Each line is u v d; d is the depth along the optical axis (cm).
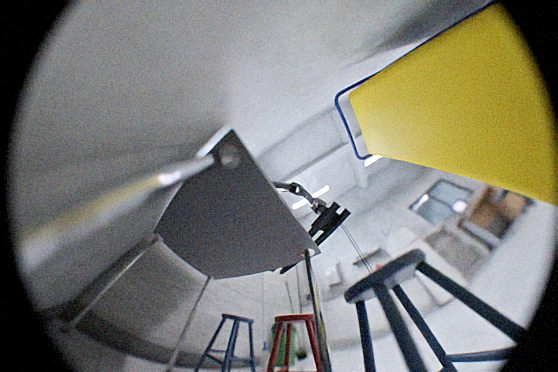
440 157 14.9
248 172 34.4
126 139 7.0
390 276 13.7
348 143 333.1
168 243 55.4
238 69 12.6
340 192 461.5
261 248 49.8
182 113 12.8
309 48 14.6
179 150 20.6
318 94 54.6
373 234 240.7
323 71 27.7
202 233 47.1
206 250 53.6
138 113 6.5
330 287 197.2
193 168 15.5
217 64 9.5
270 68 16.5
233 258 55.1
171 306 38.0
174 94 8.9
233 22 5.4
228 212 40.9
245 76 15.1
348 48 17.7
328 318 120.4
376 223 258.2
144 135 9.4
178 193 37.6
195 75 8.8
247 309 86.6
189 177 14.8
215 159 22.3
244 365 37.8
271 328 82.0
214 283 79.3
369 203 329.5
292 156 400.2
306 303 168.8
